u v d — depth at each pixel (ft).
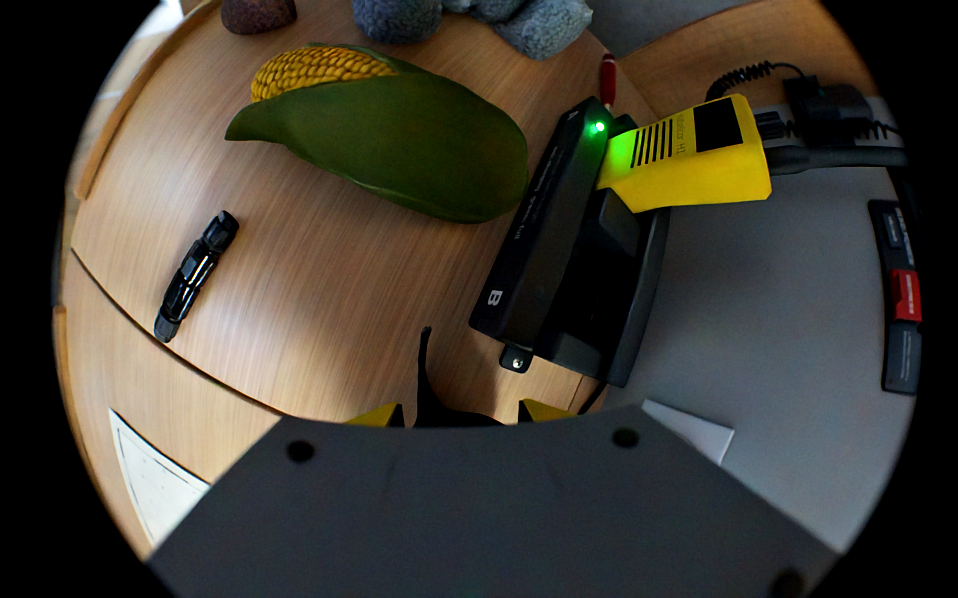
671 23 0.971
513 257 0.428
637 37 1.295
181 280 0.194
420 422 0.372
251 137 0.201
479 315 0.439
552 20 0.356
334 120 0.202
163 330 0.175
